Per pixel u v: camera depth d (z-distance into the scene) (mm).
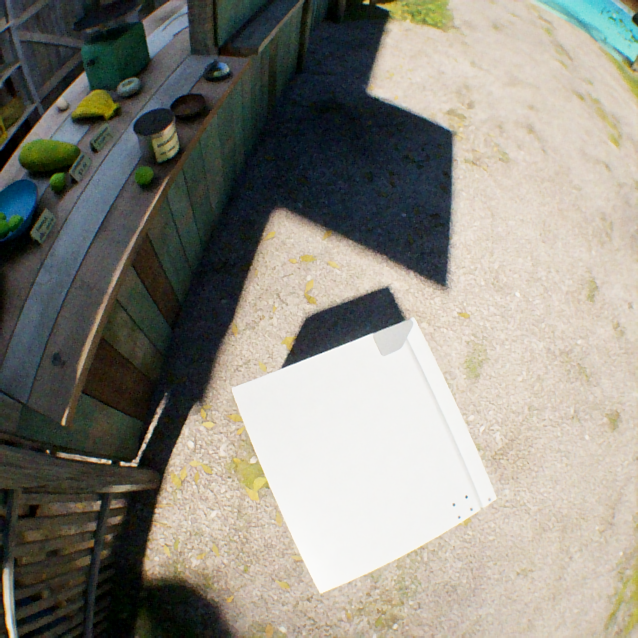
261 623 1299
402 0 3454
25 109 1673
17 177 871
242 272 1874
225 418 1621
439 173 2264
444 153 2344
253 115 1927
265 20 1262
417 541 736
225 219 1975
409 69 2715
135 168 903
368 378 859
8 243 790
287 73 2306
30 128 1991
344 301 1873
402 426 827
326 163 2185
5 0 776
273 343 1763
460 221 2138
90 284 776
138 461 1505
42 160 816
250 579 1377
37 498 726
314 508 747
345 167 2188
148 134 807
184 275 1662
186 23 1232
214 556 1397
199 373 1678
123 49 912
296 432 801
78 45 2074
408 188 2181
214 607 1305
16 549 597
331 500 756
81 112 913
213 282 1840
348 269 1938
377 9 3177
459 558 1476
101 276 786
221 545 1420
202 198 1603
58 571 1232
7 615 442
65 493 881
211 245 1911
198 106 994
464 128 2488
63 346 719
